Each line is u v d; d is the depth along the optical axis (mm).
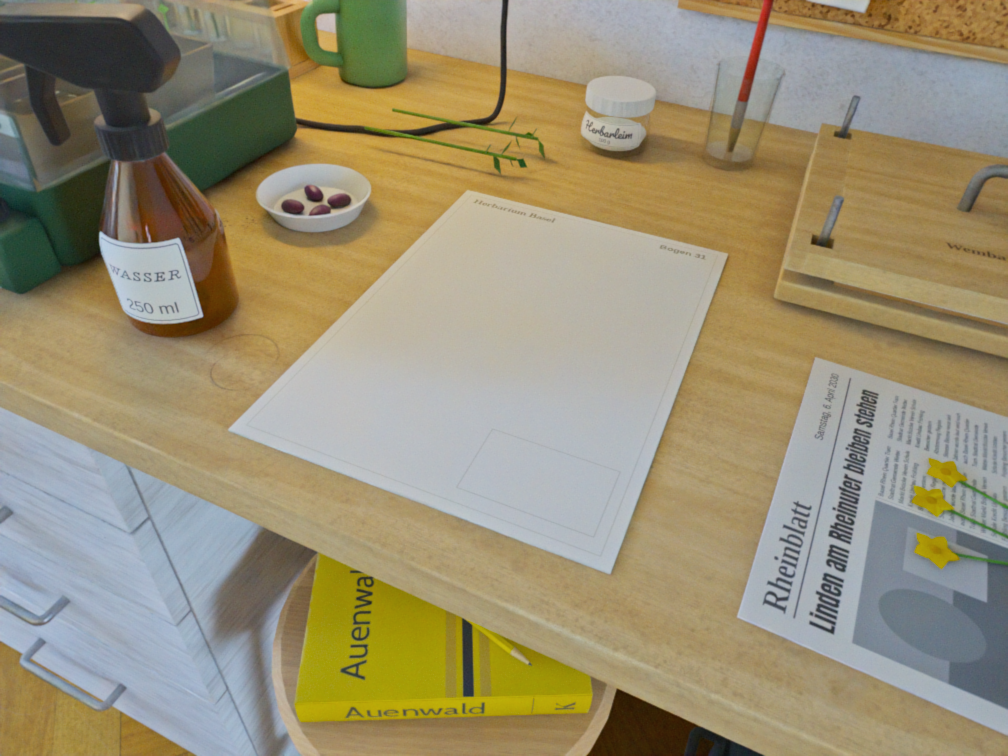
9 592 813
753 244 551
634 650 306
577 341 454
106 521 545
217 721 761
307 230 532
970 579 337
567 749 565
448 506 355
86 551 608
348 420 395
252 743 830
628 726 1035
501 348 446
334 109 704
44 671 853
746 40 691
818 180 538
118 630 713
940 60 636
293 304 473
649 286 501
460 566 332
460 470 372
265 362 430
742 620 318
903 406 422
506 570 332
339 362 430
